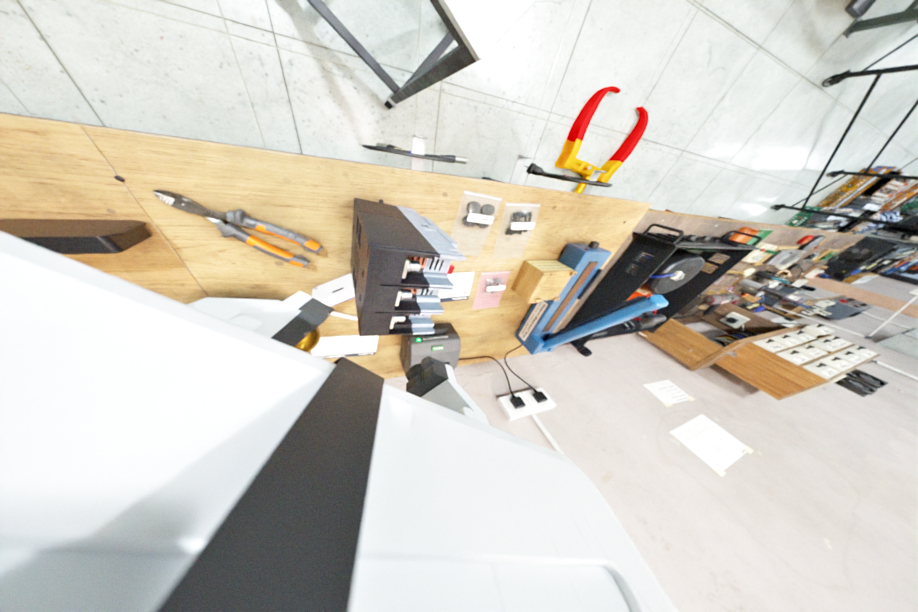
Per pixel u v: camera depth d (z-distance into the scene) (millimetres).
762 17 1076
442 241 294
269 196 357
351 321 595
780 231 1108
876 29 1286
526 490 64
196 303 55
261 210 367
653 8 937
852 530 659
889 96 1678
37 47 616
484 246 552
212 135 821
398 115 935
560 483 79
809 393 1144
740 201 2037
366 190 392
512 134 1110
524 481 67
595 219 598
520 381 947
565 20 884
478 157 1137
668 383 1059
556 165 1278
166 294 414
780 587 538
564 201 529
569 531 62
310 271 465
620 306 549
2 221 284
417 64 850
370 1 722
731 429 895
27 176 274
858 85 1523
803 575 561
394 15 755
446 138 1040
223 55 711
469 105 981
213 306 57
